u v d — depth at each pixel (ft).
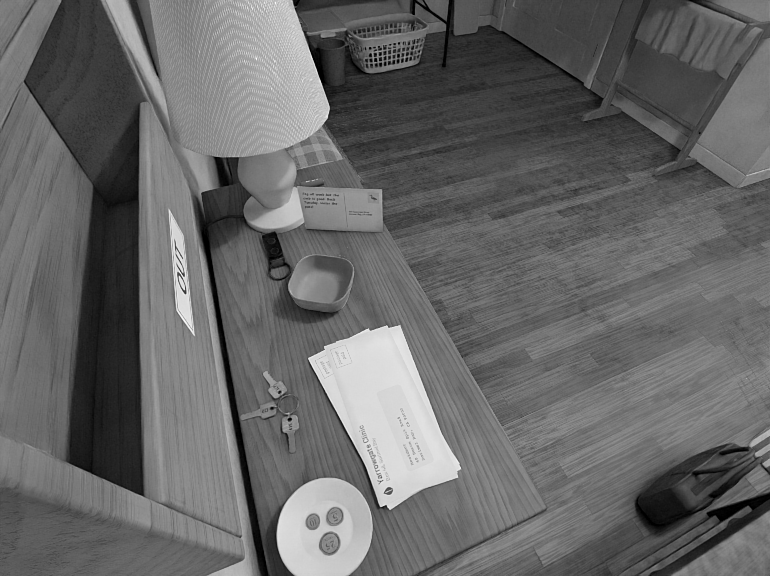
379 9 10.700
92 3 0.756
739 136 6.813
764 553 2.373
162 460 0.425
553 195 6.929
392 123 8.415
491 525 1.535
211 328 2.027
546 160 7.588
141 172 0.742
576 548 3.681
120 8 2.105
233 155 1.879
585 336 5.141
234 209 2.698
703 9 5.898
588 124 8.438
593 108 8.880
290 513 1.508
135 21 2.446
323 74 9.442
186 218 0.961
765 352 4.978
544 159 7.608
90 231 0.925
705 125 6.724
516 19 11.051
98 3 0.760
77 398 0.676
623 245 6.172
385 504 1.565
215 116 1.766
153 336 0.519
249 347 2.032
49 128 0.864
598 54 8.925
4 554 0.277
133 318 0.840
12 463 0.223
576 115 8.672
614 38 8.477
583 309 5.409
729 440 4.290
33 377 0.581
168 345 0.558
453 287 5.647
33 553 0.294
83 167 0.974
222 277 2.322
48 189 0.787
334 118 8.548
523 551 3.673
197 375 0.652
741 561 2.351
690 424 4.409
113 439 0.681
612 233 6.339
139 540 0.357
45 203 0.761
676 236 6.304
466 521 1.545
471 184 7.112
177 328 0.624
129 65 0.857
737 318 5.310
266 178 2.294
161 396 0.476
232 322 2.126
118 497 0.319
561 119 8.557
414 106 8.875
